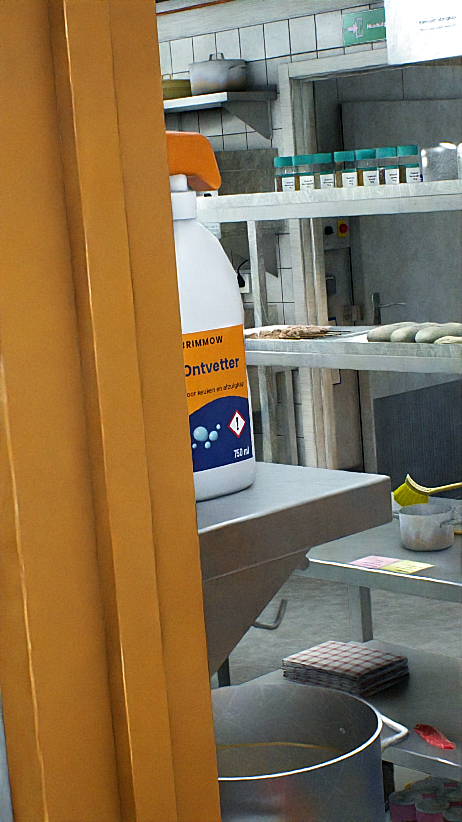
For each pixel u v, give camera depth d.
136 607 0.791
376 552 3.179
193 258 1.049
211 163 1.072
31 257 0.749
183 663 0.834
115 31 0.778
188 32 6.903
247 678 5.256
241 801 1.508
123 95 0.784
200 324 1.049
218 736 1.782
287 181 3.271
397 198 2.859
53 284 0.759
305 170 6.572
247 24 6.627
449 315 7.652
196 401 1.050
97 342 0.764
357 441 7.353
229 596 1.078
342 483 1.088
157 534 0.816
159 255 0.807
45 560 0.764
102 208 0.762
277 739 1.784
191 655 0.837
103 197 0.762
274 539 1.023
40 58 0.747
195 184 1.080
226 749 1.786
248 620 1.092
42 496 0.761
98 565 0.788
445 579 2.928
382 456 7.344
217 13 6.754
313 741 1.767
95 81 0.755
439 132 7.524
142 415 0.787
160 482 0.815
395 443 7.407
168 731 0.811
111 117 0.763
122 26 0.781
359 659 3.522
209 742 0.850
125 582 0.785
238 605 1.084
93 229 0.758
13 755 0.785
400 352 2.911
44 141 0.751
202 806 0.849
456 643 5.465
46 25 0.748
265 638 5.701
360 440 7.365
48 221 0.755
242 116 6.507
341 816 1.543
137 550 0.789
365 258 7.188
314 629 5.767
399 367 2.918
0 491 0.757
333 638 5.637
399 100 7.441
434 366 2.857
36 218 0.750
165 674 0.825
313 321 6.655
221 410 1.067
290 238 6.619
